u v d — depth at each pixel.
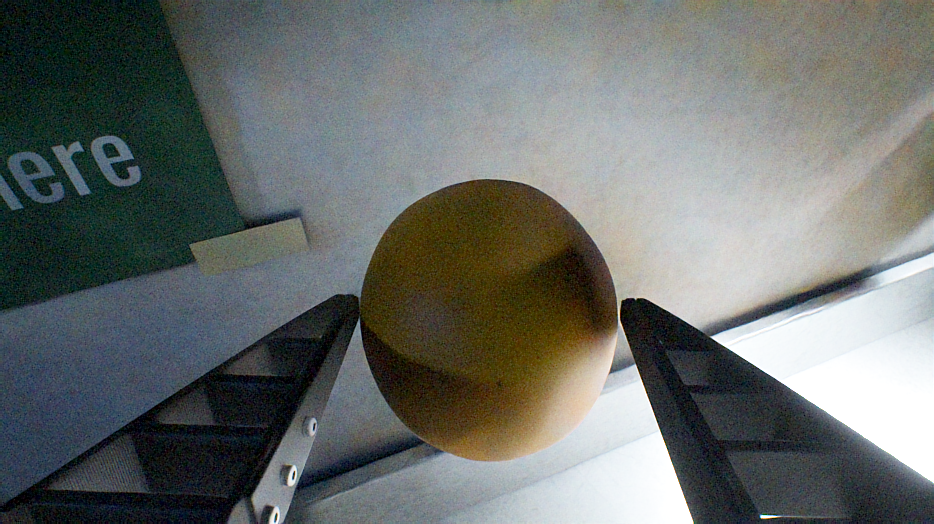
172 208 0.200
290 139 0.205
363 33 0.191
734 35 0.253
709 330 0.426
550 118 0.243
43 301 0.208
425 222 0.117
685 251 0.347
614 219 0.302
